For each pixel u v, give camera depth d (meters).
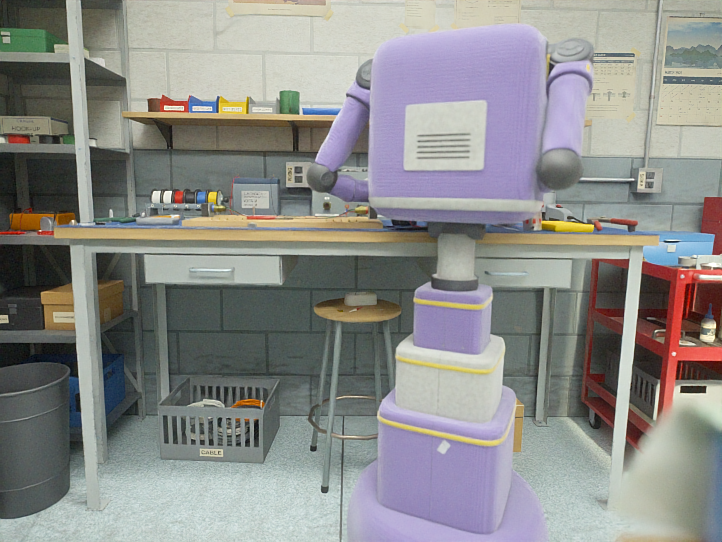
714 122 2.136
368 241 1.469
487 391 1.248
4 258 2.035
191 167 2.120
